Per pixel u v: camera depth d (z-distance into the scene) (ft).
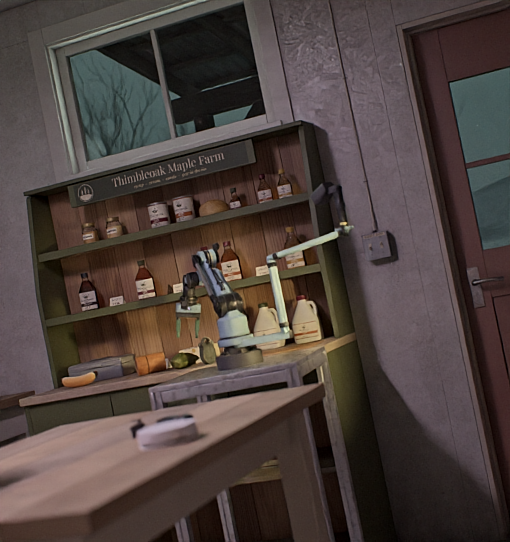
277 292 11.072
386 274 13.448
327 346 12.304
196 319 13.145
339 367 12.639
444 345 13.236
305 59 13.666
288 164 13.774
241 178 14.018
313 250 13.720
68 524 4.853
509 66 13.142
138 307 13.876
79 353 15.046
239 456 7.188
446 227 13.378
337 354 12.666
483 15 13.164
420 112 13.294
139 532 5.700
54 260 14.923
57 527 4.875
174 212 14.393
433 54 13.423
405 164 13.281
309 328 13.257
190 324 14.403
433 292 13.247
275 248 13.904
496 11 13.086
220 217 13.531
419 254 13.282
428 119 13.492
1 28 15.258
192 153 13.777
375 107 13.375
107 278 14.817
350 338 13.290
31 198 14.669
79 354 15.047
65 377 13.764
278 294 11.078
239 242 14.080
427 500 13.425
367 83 13.394
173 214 14.400
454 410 13.237
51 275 14.770
